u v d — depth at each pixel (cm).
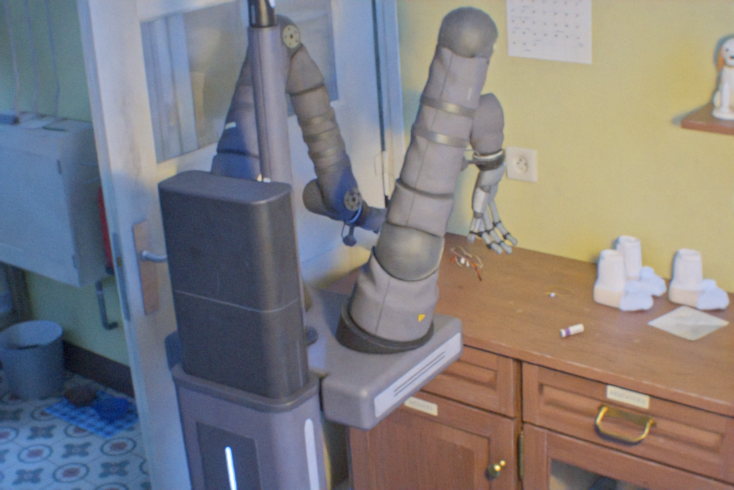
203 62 599.3
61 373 404.2
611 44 232.9
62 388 405.2
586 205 250.0
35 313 421.3
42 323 411.7
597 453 213.9
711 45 218.4
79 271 359.1
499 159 215.9
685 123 206.2
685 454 200.7
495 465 228.2
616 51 232.7
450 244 268.9
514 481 230.8
